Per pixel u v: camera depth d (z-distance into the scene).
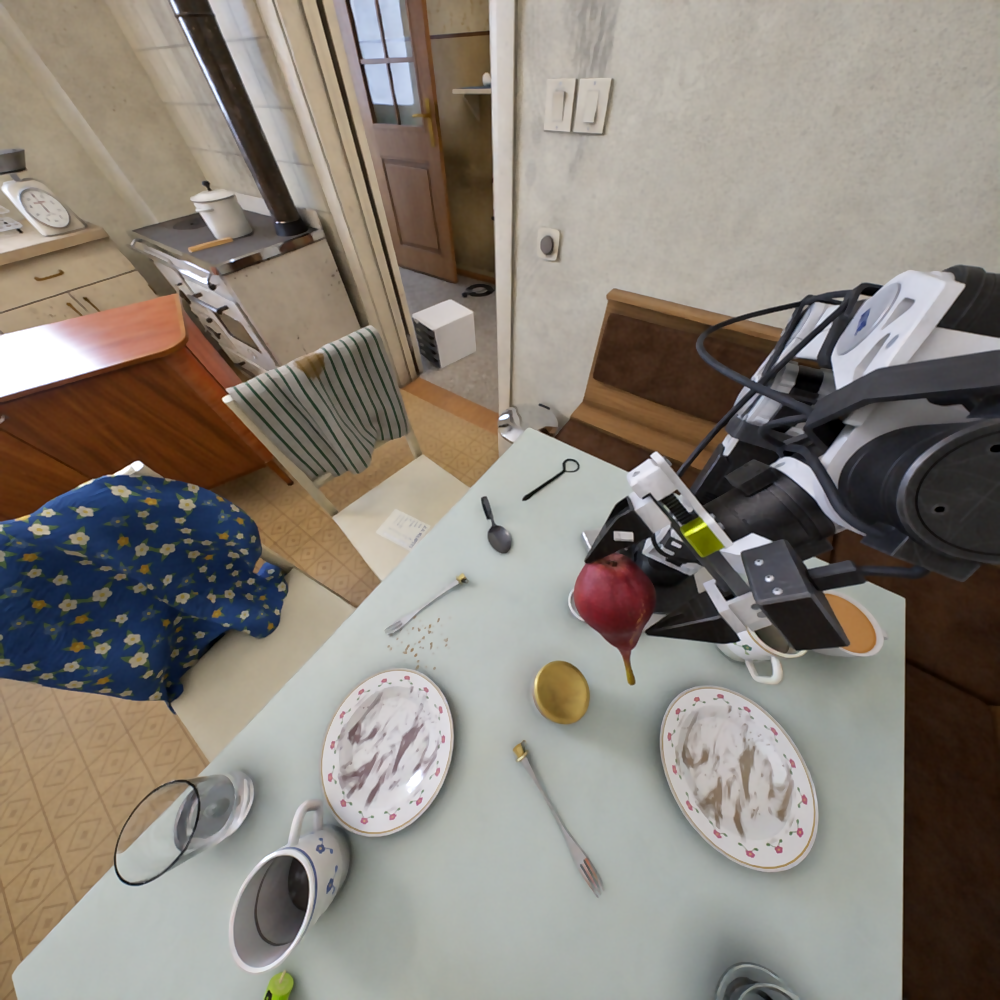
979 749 0.643
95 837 0.938
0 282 1.368
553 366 1.293
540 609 0.543
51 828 0.953
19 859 0.917
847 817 0.388
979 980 0.487
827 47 0.526
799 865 0.367
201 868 0.381
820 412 0.163
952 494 0.118
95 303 1.594
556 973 0.330
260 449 1.443
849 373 0.170
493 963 0.335
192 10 0.967
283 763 0.435
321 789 0.403
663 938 0.340
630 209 0.814
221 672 0.765
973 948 0.505
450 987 0.327
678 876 0.365
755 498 0.202
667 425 1.150
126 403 1.077
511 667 0.493
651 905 0.353
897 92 0.517
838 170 0.599
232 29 1.102
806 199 0.643
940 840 0.572
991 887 0.539
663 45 0.617
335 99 1.178
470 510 0.664
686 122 0.665
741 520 0.203
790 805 0.385
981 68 0.470
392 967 0.335
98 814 0.967
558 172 0.849
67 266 1.480
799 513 0.188
